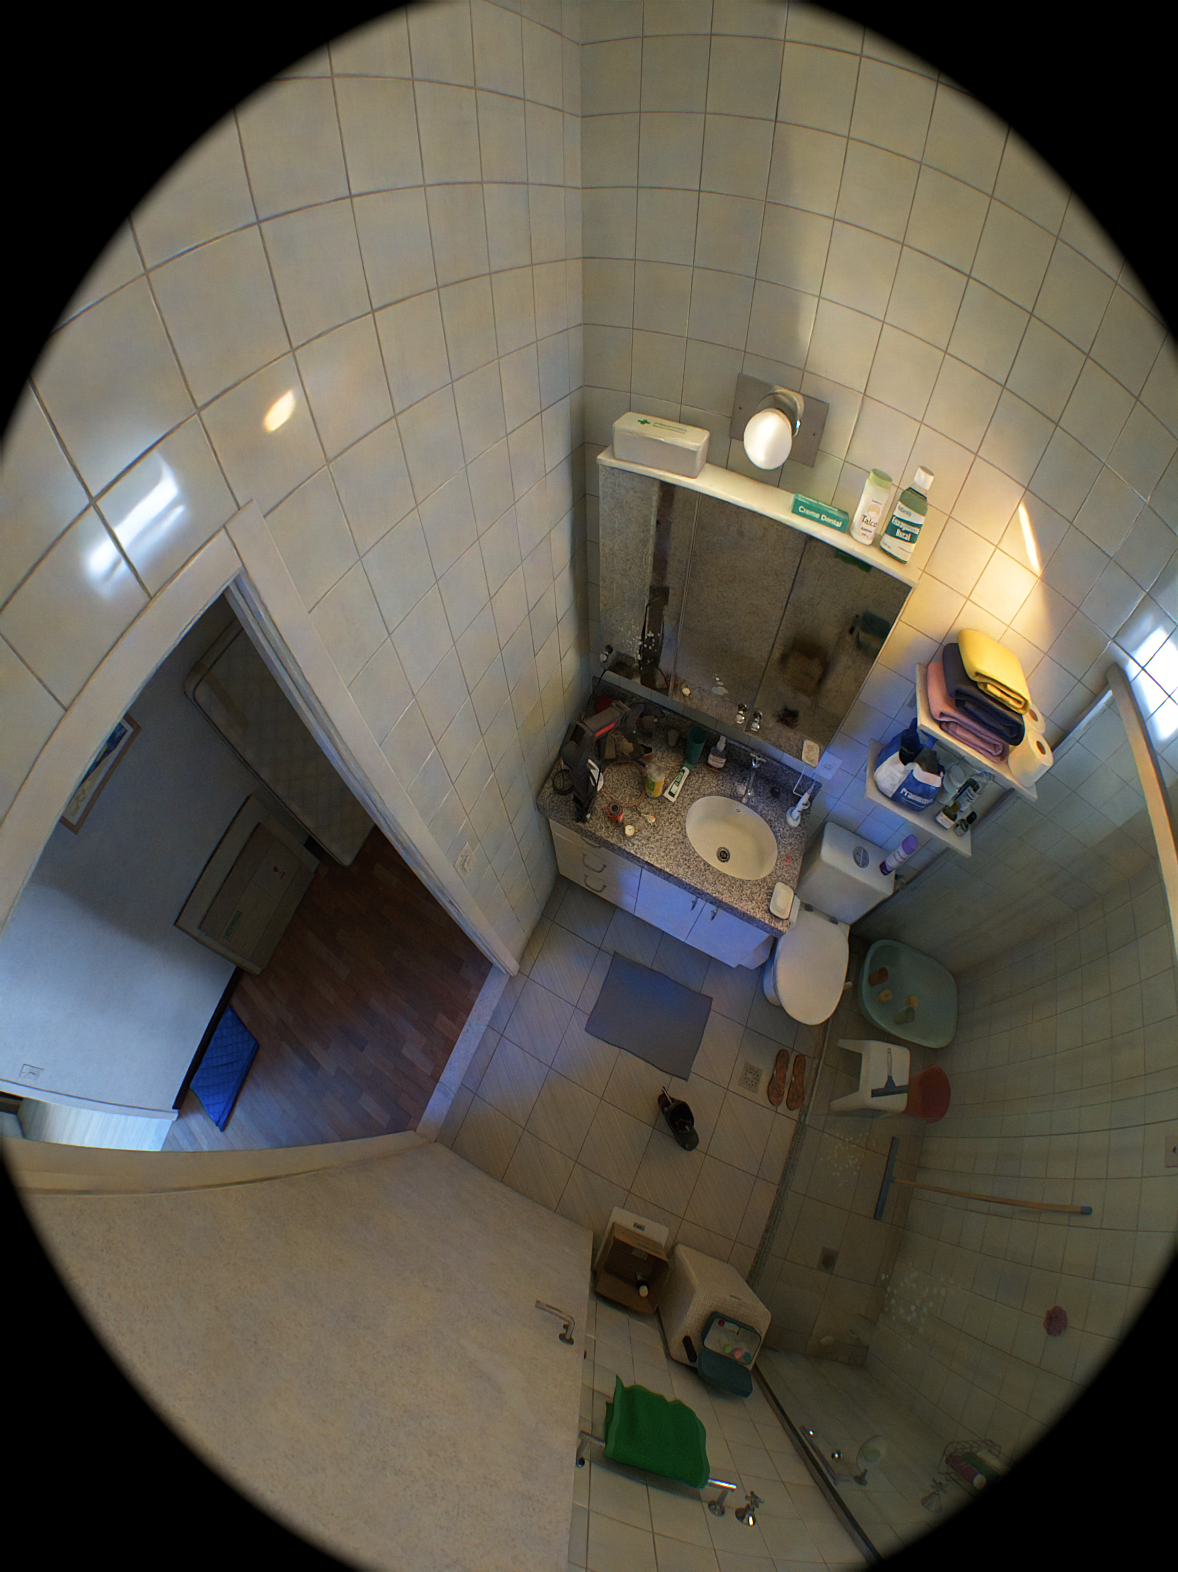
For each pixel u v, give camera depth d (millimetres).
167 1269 301
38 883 826
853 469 857
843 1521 374
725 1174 1798
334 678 639
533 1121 1911
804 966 1828
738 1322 1094
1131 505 465
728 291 699
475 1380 525
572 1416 522
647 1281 1487
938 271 458
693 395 919
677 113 439
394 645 769
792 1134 1870
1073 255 266
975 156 262
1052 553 671
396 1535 176
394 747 866
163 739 1363
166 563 319
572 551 1339
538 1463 382
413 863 1131
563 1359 701
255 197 199
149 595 312
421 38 192
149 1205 366
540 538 1132
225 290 237
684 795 1745
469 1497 275
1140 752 572
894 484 824
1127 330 273
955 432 659
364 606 662
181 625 357
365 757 772
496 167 435
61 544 191
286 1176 827
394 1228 907
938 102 226
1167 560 454
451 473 731
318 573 547
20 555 150
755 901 1549
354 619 651
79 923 1037
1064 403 459
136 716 1201
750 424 763
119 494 235
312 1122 1793
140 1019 1397
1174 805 727
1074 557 635
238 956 1970
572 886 2474
